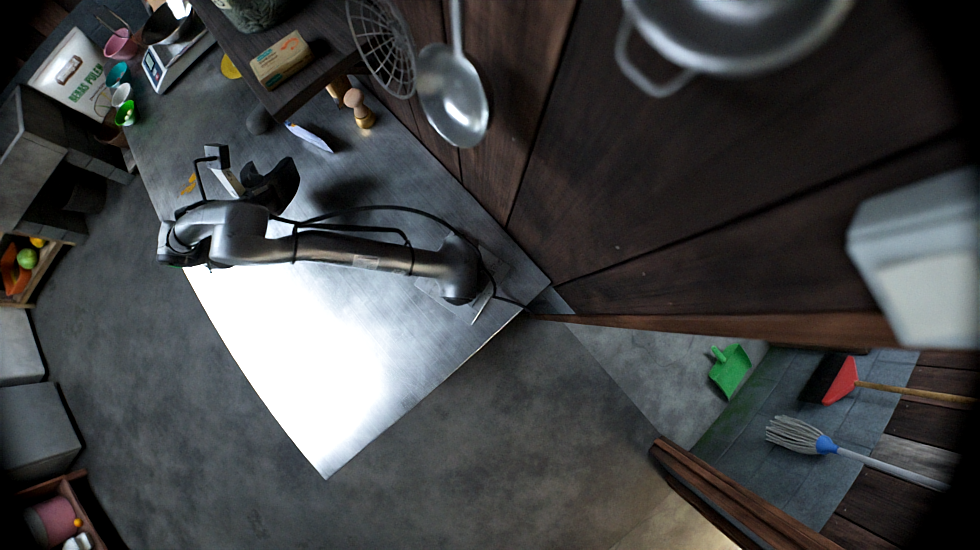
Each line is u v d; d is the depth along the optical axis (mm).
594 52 178
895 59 61
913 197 73
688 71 92
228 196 710
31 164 964
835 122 93
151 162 727
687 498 1186
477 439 1394
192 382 1408
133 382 1398
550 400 1418
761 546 731
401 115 696
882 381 774
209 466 1348
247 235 323
